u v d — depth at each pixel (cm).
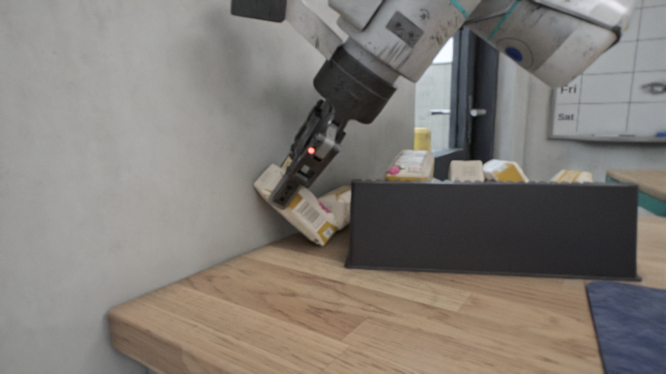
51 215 30.8
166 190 38.4
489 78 153.9
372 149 69.8
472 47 150.2
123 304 35.2
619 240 37.8
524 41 41.6
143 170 36.4
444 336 29.4
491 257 39.7
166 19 36.9
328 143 37.7
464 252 40.0
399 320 31.7
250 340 29.3
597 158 167.1
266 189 44.4
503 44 43.6
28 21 28.6
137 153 35.8
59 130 30.7
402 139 79.1
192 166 40.5
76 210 32.2
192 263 41.6
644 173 92.9
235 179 45.2
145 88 35.8
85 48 31.7
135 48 34.8
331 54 39.7
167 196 38.6
